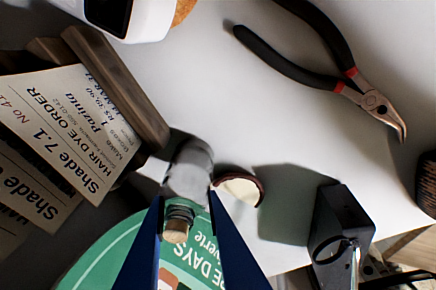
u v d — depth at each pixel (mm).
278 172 224
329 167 221
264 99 186
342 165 219
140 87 179
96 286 126
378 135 201
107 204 220
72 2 124
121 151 144
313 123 196
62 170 97
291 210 252
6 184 87
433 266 488
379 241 510
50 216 97
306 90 181
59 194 106
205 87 182
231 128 200
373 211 254
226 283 94
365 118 193
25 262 138
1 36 162
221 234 118
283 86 180
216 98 186
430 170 203
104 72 143
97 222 199
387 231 273
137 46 165
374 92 170
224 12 153
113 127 146
